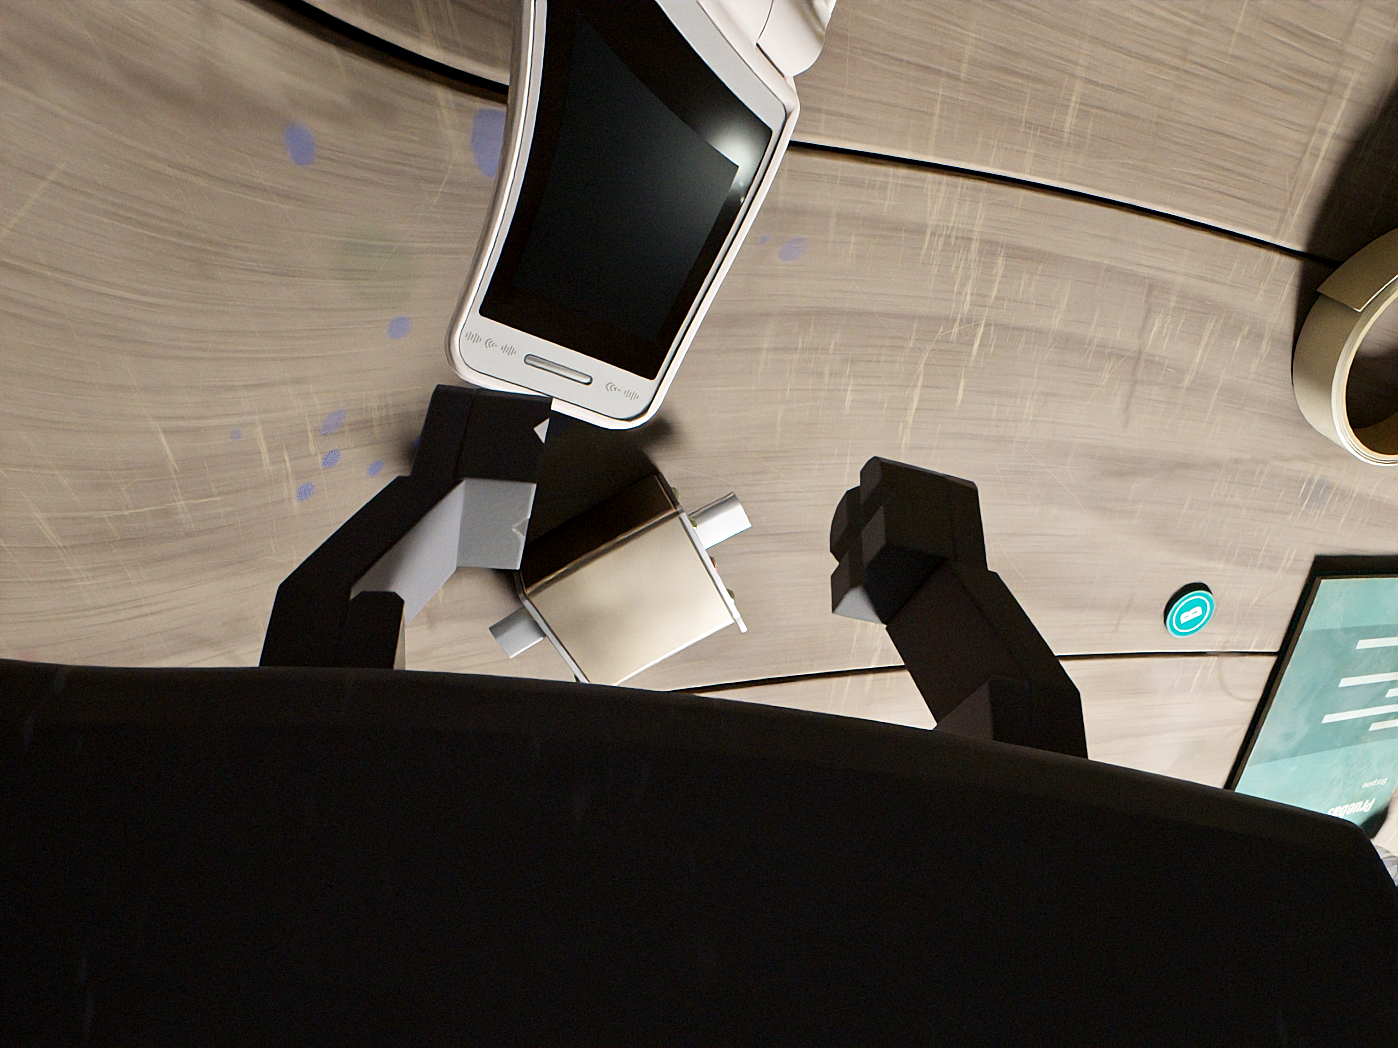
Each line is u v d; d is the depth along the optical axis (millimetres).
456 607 249
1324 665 416
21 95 136
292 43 138
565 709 78
